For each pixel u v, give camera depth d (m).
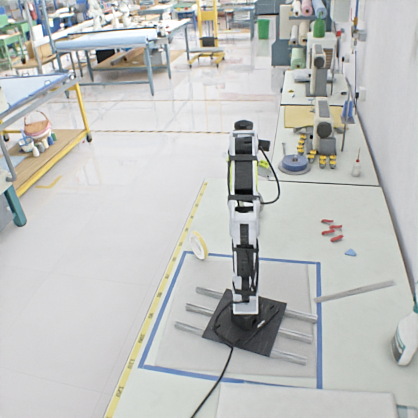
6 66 9.370
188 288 1.410
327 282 1.386
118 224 3.141
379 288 1.338
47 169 3.787
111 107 5.675
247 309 1.167
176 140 4.471
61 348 2.136
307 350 1.151
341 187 1.919
